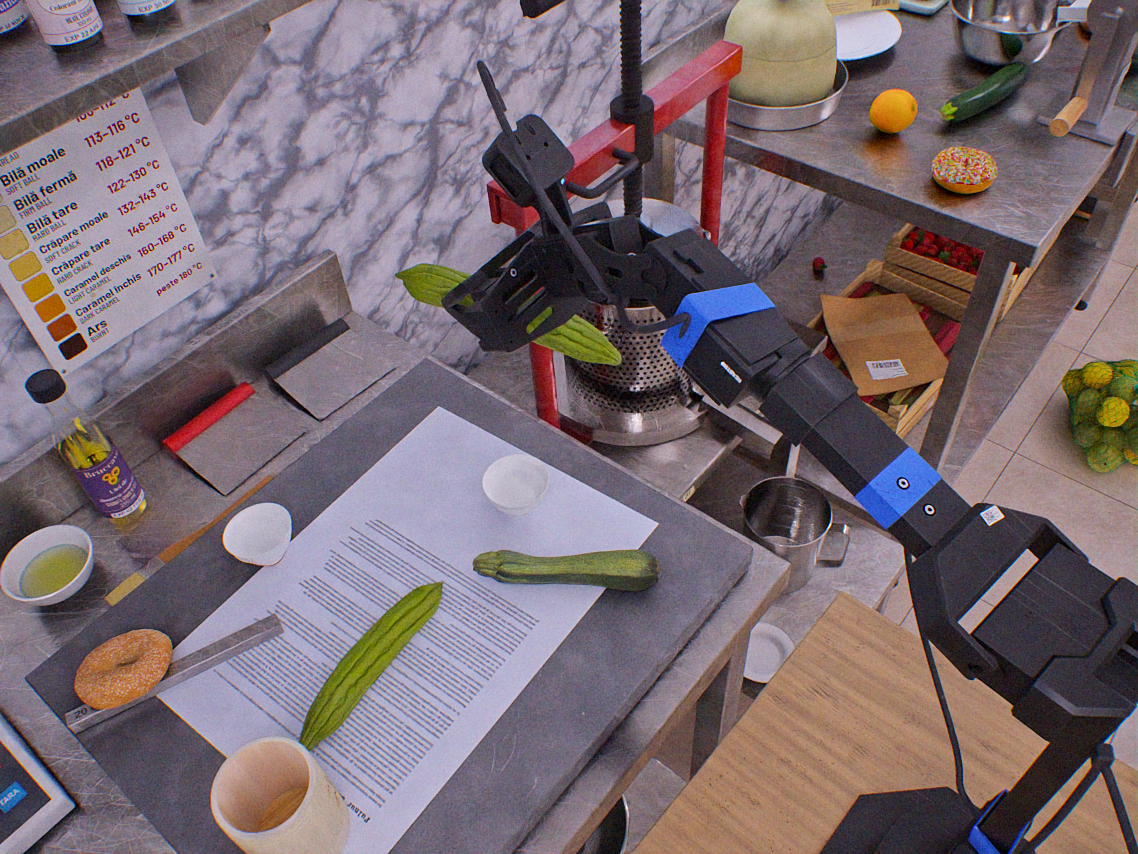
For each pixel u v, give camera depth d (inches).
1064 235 93.53
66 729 34.55
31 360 38.40
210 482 41.86
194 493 41.82
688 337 22.37
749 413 55.77
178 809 30.85
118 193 37.62
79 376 40.48
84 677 32.52
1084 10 55.68
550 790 30.59
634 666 33.32
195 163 40.20
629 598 35.18
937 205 52.42
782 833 34.53
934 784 35.34
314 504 39.13
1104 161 54.47
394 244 52.00
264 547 37.47
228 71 34.36
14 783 31.43
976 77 61.49
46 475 39.54
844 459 21.83
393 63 46.12
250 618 35.60
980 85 57.80
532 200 24.68
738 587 36.84
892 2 66.06
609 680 33.02
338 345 46.89
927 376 76.26
